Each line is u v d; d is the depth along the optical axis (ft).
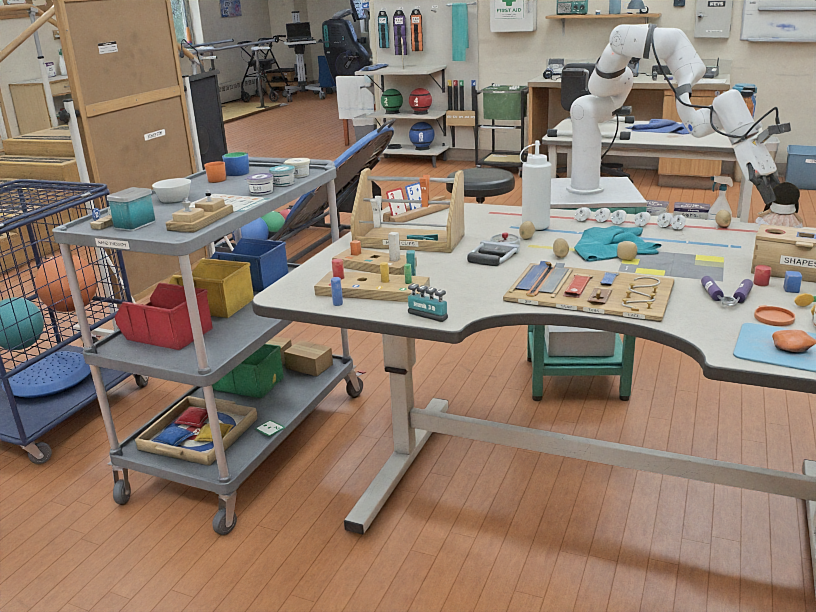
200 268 7.778
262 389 8.012
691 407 8.329
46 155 15.830
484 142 20.159
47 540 6.753
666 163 16.661
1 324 7.564
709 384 8.773
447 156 20.733
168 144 10.473
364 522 6.547
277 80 36.461
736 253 5.938
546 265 5.716
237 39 34.547
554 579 6.034
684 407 8.338
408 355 6.978
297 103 33.085
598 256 5.965
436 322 5.003
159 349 6.696
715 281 5.419
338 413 8.615
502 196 16.934
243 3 34.612
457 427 7.136
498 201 16.564
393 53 20.095
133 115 9.763
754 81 16.940
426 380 9.232
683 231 6.508
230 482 6.594
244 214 6.314
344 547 6.522
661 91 17.851
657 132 10.845
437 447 7.881
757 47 16.632
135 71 9.692
